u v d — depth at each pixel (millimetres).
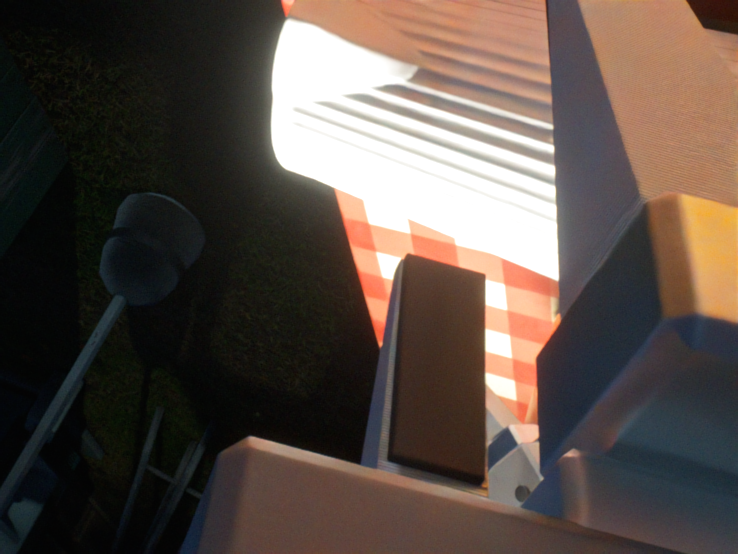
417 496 57
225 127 2369
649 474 63
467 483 128
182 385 3764
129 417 4296
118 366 3895
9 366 4471
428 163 388
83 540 5573
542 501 64
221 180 2531
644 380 60
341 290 2705
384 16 404
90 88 2492
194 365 3555
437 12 400
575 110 92
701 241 61
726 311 58
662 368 59
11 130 2502
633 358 60
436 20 398
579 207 83
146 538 3851
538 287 605
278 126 418
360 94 397
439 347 140
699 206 63
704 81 92
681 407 60
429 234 612
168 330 3418
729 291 59
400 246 635
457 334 142
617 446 64
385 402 134
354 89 397
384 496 57
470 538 56
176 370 3672
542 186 368
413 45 393
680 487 63
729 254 61
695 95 89
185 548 63
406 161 393
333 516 56
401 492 57
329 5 399
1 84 2443
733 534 62
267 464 57
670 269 60
